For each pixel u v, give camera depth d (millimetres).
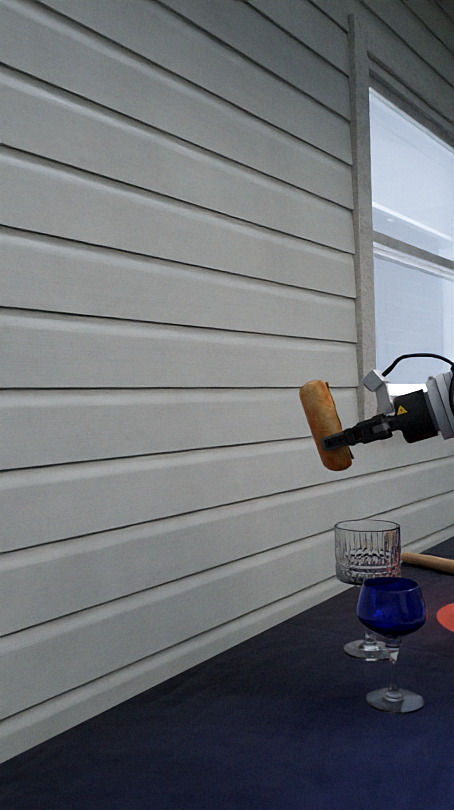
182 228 1262
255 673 974
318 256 1642
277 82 1519
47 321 1026
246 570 1398
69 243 1061
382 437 1040
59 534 1030
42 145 1019
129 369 1150
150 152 1201
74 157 1066
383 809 645
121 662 1123
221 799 668
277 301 1502
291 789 682
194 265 1289
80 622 1064
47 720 1013
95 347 1095
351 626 1162
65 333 1051
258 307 1444
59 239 1047
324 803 657
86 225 1083
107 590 1103
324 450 1053
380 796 666
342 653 1040
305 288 1594
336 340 1694
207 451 1310
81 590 1062
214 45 1348
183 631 1241
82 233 1075
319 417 1054
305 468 1576
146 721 837
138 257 1176
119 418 1133
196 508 1274
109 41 1134
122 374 1137
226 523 1349
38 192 1015
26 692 982
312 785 688
